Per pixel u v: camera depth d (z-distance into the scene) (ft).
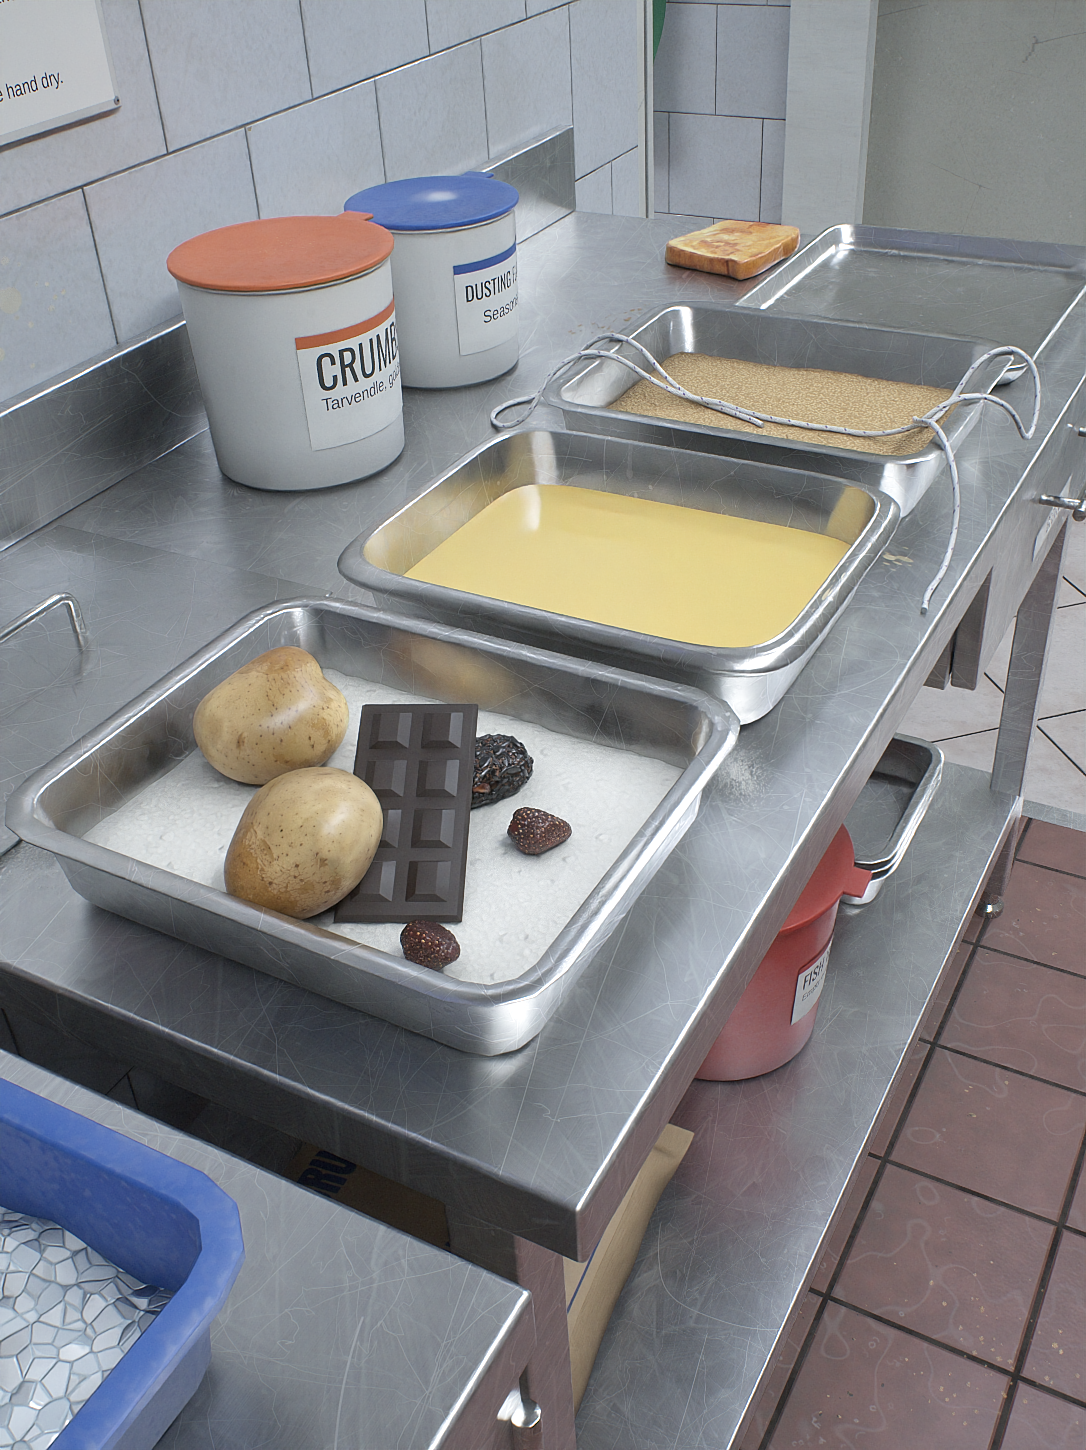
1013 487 3.703
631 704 2.679
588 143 6.031
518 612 2.908
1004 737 6.109
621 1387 4.142
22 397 3.677
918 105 8.986
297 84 4.371
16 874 2.650
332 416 3.781
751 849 2.600
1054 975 6.349
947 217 9.255
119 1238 1.853
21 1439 1.684
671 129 9.823
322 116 4.506
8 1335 1.791
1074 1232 5.301
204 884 2.468
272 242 3.833
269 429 3.783
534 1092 2.170
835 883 4.694
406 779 2.494
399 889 2.371
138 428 4.024
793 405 3.972
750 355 4.285
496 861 2.468
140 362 3.970
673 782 2.636
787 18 9.089
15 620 3.147
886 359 4.091
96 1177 1.811
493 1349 1.837
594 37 5.866
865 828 5.953
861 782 2.898
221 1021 2.323
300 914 2.277
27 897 2.596
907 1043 5.132
